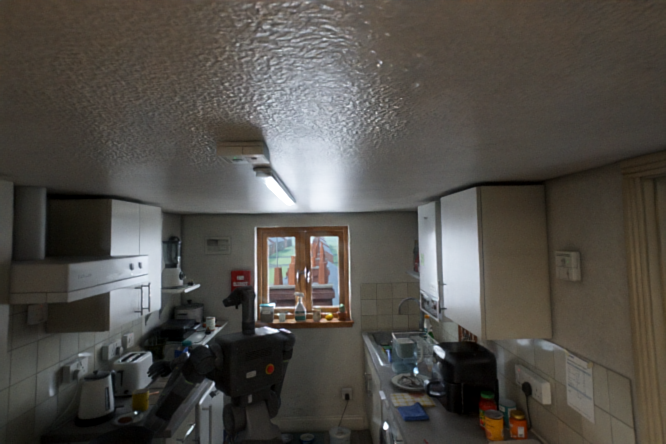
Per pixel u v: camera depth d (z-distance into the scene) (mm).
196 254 3679
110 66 490
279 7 369
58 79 528
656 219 1151
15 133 793
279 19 390
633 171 1183
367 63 494
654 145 1011
